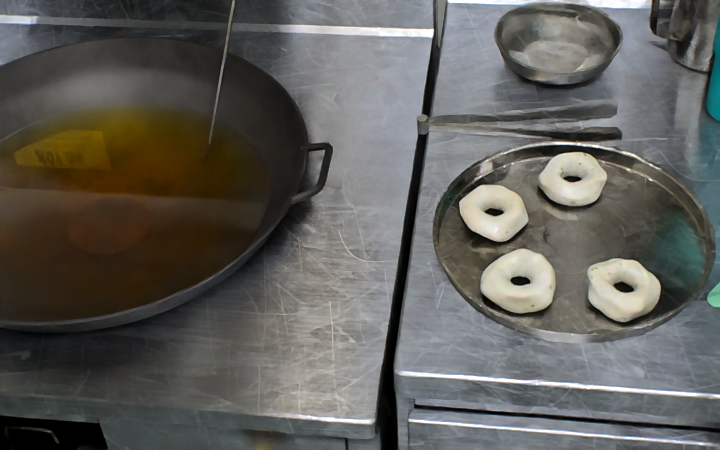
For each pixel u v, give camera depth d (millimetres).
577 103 1390
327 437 1234
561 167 1309
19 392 1221
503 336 1162
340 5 1649
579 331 1160
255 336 1260
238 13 1684
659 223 1266
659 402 1109
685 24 1437
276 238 1370
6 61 1671
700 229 1254
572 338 1142
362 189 1425
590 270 1187
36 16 1740
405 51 1634
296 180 1405
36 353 1259
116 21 1722
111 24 1723
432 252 1254
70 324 1245
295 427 1188
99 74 1633
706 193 1298
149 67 1630
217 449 1280
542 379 1119
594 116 1403
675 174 1324
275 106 1526
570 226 1270
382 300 1288
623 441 1161
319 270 1328
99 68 1631
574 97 1439
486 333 1166
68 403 1216
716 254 1228
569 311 1180
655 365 1124
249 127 1559
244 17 1687
